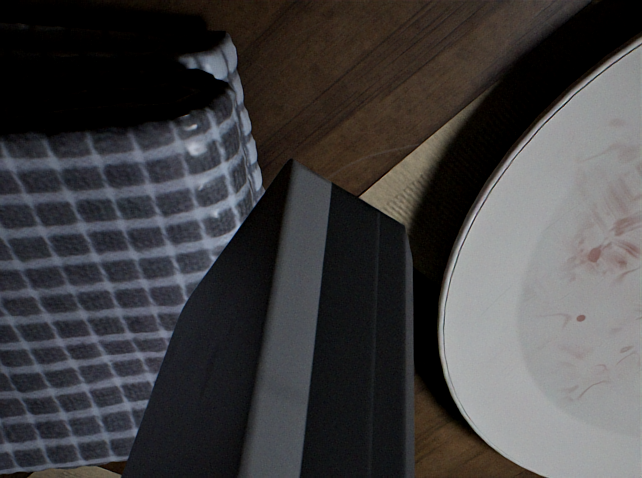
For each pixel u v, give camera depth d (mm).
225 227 263
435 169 337
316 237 54
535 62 311
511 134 332
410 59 300
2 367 284
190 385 55
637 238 378
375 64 299
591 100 308
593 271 388
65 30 258
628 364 446
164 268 264
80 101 241
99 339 282
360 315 52
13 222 240
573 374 443
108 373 296
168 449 53
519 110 325
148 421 62
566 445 483
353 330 51
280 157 319
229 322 53
